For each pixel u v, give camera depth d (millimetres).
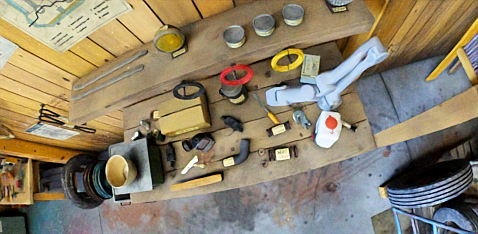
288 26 667
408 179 1304
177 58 749
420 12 877
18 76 702
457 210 902
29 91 839
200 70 725
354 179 1589
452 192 782
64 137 1588
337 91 829
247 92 1128
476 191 919
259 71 1136
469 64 294
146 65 783
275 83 1095
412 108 1574
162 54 775
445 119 390
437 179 885
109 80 813
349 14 621
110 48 786
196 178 1072
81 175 2363
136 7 631
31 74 733
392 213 1403
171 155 1109
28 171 1533
